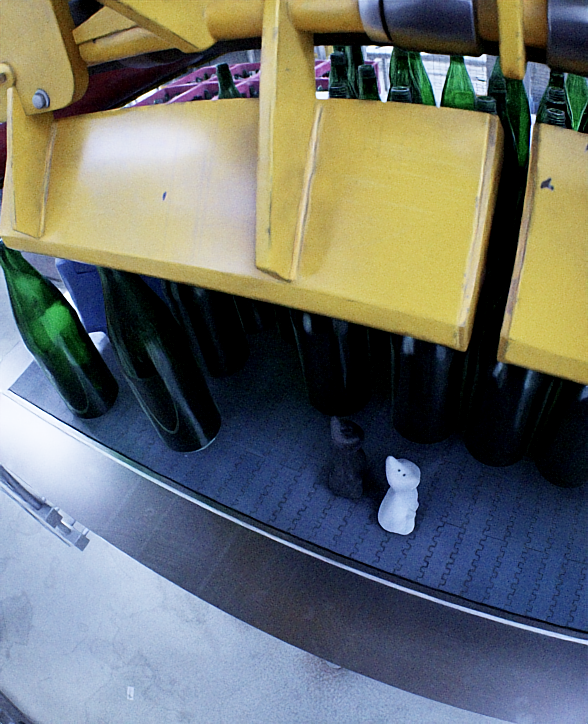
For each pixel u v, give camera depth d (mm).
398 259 193
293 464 593
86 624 1552
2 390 771
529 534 477
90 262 289
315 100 192
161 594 1619
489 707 359
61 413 710
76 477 625
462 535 494
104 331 788
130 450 644
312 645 441
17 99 243
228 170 221
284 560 511
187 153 231
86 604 1610
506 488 520
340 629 448
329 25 156
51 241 294
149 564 527
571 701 337
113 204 260
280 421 640
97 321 755
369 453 587
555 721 328
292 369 697
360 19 147
